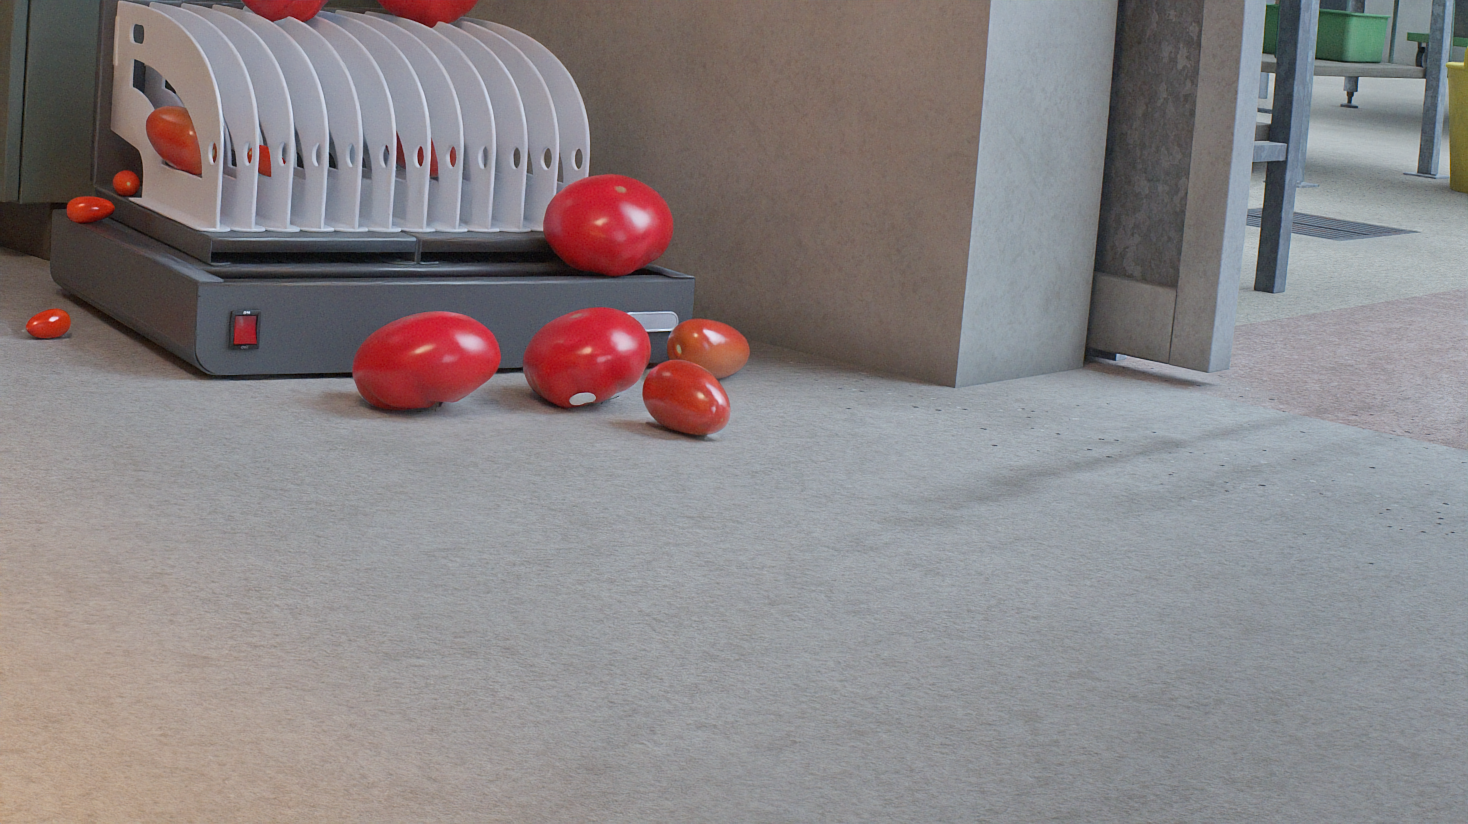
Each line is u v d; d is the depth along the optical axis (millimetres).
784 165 2103
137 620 1186
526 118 2073
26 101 2281
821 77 2068
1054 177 2009
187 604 1221
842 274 2050
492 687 1117
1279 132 2617
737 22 2147
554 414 1762
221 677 1106
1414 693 1132
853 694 1128
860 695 1127
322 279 1846
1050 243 2017
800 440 1716
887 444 1716
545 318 1917
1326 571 1382
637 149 2250
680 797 979
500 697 1103
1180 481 1628
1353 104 6751
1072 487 1598
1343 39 4333
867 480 1597
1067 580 1352
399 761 1007
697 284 2189
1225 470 1668
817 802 977
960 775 1014
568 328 1777
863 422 1793
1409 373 2118
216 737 1022
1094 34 2025
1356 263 2953
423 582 1293
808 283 2081
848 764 1027
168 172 2003
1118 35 2090
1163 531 1478
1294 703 1119
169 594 1237
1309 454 1734
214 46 1995
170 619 1193
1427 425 1863
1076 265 2048
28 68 2278
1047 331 2031
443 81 2016
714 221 2172
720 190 2165
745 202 2141
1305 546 1445
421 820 939
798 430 1752
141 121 2069
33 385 1740
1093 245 2063
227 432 1632
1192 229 2007
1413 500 1582
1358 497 1589
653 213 1952
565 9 2326
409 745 1029
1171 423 1838
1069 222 2032
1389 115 6505
